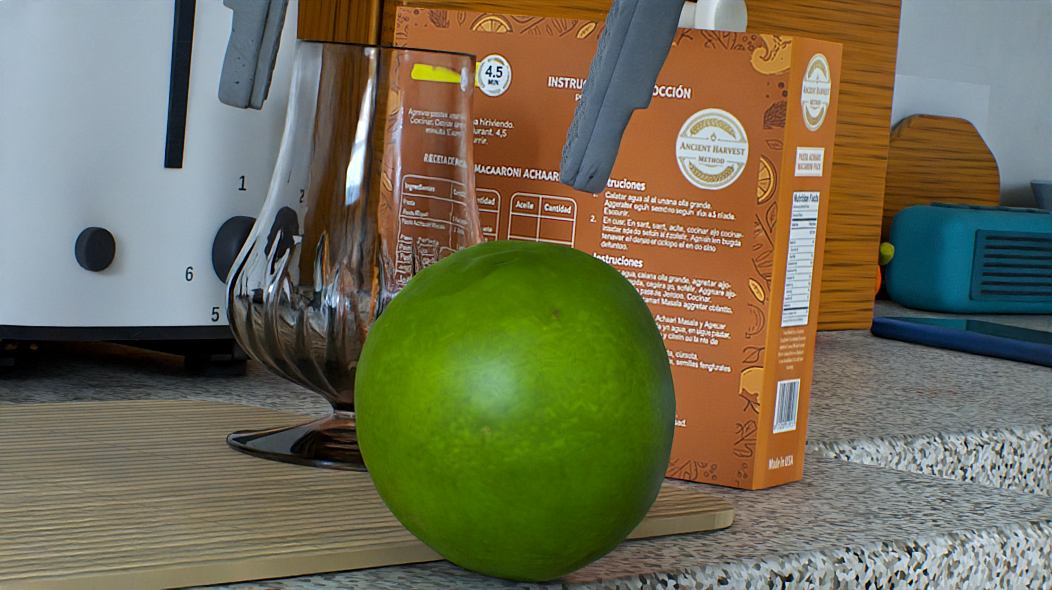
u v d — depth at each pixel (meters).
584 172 0.684
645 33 0.644
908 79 1.756
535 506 0.577
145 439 0.751
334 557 0.597
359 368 0.600
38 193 0.864
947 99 1.793
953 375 1.227
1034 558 0.770
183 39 0.897
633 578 0.630
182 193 0.907
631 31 0.644
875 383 1.156
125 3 0.880
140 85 0.888
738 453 0.790
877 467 0.869
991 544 0.750
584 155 0.680
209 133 0.913
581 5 1.142
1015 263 1.664
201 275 0.917
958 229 1.630
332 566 0.597
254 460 0.729
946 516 0.771
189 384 0.931
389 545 0.614
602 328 0.579
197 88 0.907
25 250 0.864
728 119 0.788
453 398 0.573
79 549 0.573
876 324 1.410
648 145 0.800
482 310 0.579
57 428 0.756
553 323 0.575
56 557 0.561
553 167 0.815
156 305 0.903
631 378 0.580
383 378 0.586
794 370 0.805
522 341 0.573
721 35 0.788
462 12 0.827
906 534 0.730
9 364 0.884
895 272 1.654
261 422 0.810
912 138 1.738
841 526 0.735
